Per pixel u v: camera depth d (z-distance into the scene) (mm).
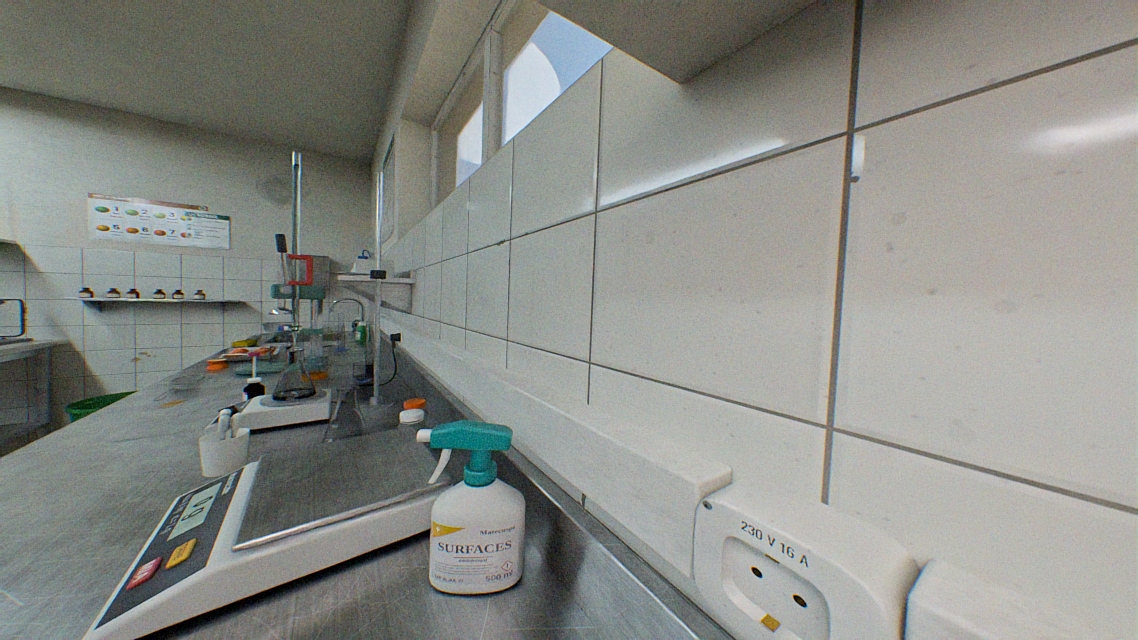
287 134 2276
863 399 165
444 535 328
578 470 294
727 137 224
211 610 303
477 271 622
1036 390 124
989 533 132
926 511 147
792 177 191
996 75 132
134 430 700
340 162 2633
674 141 259
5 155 1816
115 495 477
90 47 1497
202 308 2257
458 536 326
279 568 329
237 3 1252
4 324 1842
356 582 342
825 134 178
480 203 613
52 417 1913
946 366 142
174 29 1383
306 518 355
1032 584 124
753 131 210
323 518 357
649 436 264
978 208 136
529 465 436
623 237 304
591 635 293
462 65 1120
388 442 543
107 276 2029
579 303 359
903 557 147
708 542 184
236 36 1414
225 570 306
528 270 455
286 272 1268
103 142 1995
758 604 170
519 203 480
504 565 333
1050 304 122
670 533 212
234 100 1886
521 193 475
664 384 265
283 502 382
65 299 1858
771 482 198
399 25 1338
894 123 156
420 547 391
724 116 225
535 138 443
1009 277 129
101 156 1993
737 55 218
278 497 391
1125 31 110
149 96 1865
